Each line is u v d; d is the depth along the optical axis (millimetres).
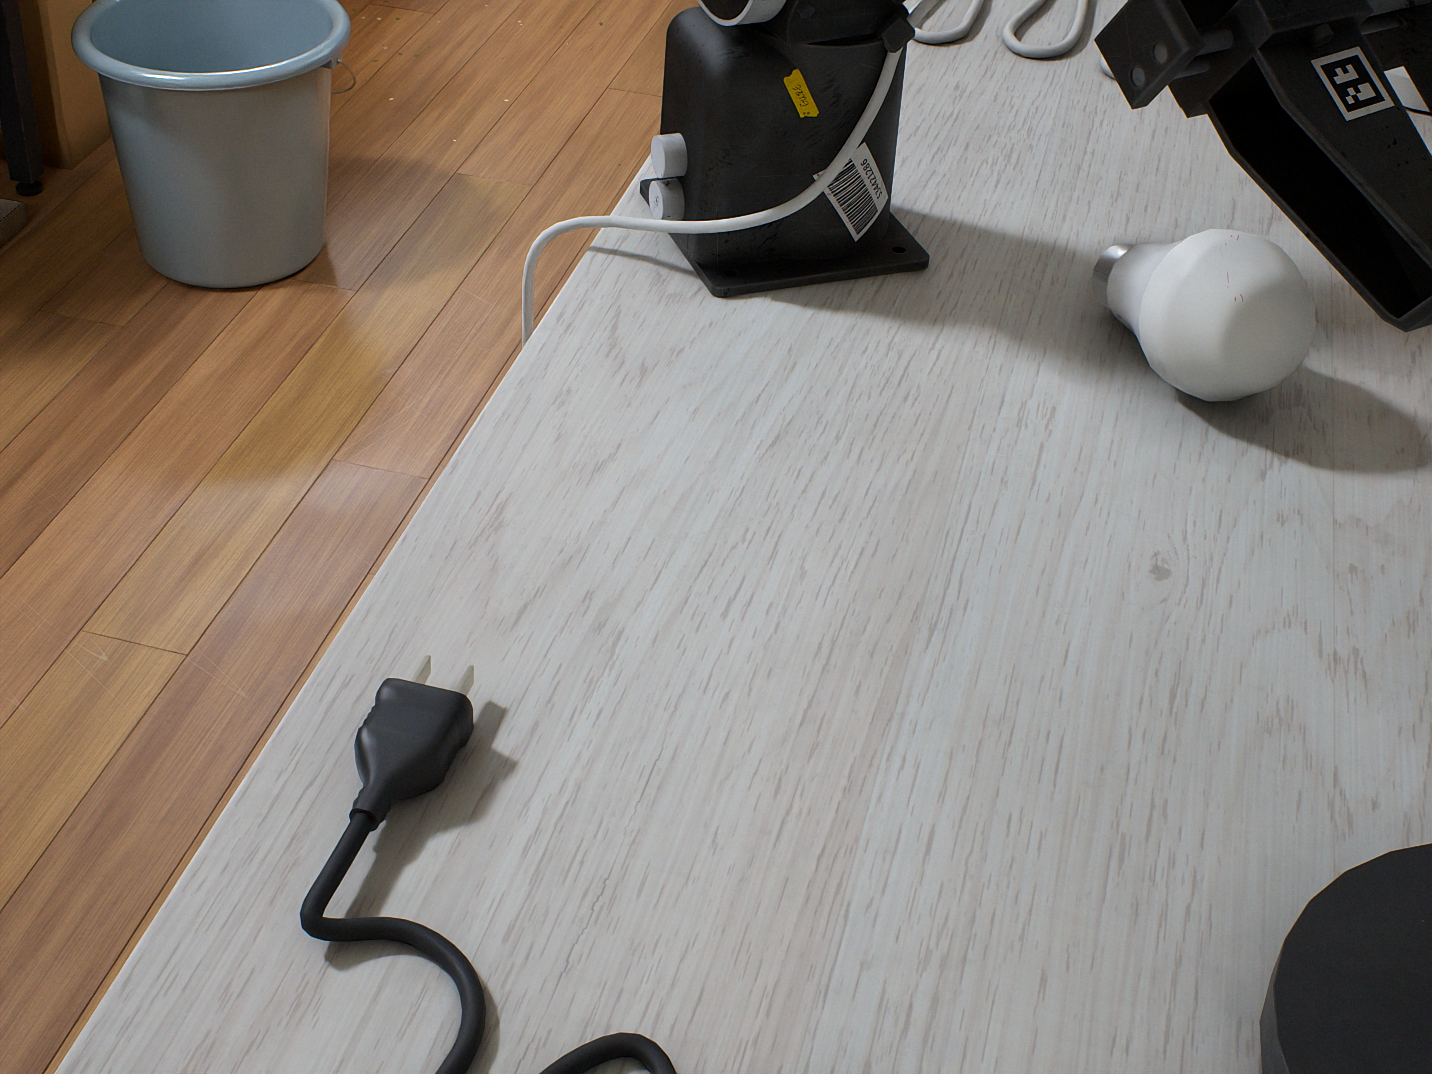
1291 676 560
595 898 477
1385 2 479
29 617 1637
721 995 455
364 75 2541
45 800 1469
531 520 599
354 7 2722
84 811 1463
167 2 2086
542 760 515
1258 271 636
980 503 620
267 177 2002
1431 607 590
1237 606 585
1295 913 486
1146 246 691
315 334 2023
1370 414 676
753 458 632
